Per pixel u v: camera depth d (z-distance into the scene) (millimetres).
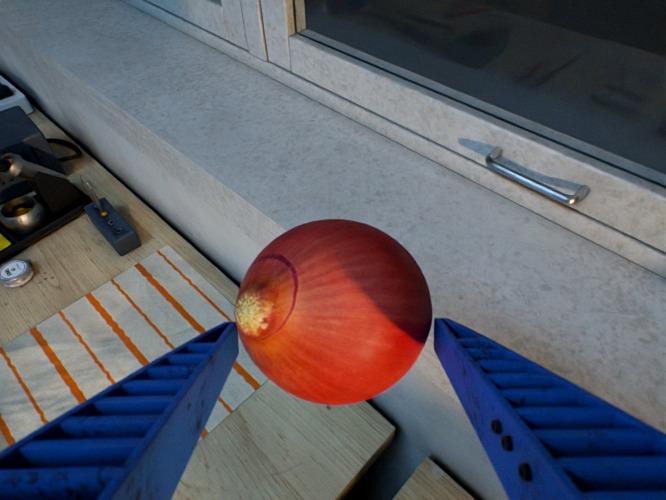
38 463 90
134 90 583
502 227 411
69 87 668
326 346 139
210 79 600
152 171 638
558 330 339
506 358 135
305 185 454
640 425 93
